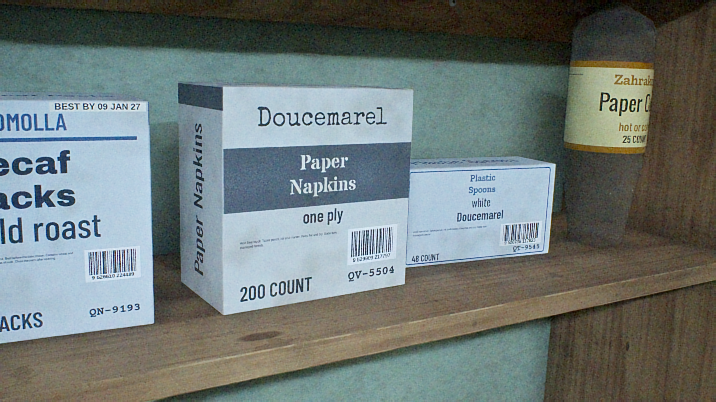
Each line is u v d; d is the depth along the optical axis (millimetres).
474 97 808
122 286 458
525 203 671
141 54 608
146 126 446
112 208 446
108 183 442
